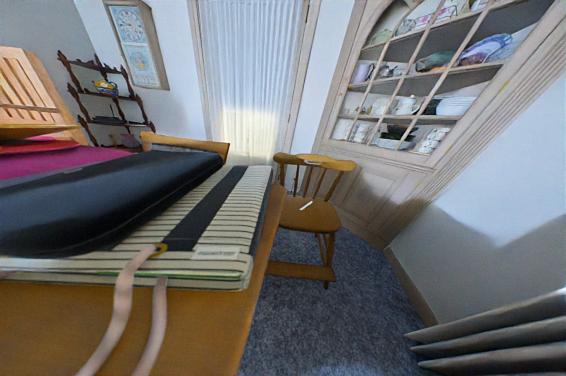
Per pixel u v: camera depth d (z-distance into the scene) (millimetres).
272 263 666
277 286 740
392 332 616
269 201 386
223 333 139
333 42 962
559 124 448
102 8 1056
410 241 855
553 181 431
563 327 301
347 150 1081
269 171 383
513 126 549
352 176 1094
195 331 138
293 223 589
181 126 1469
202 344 130
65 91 1126
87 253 144
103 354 113
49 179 212
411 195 828
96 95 1172
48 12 980
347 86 983
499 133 555
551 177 437
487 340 392
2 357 112
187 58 1142
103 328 133
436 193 735
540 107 495
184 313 149
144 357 115
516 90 510
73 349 120
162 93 1320
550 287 393
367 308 691
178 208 232
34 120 770
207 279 181
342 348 554
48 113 758
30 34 941
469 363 409
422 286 721
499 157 565
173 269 143
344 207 1222
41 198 168
